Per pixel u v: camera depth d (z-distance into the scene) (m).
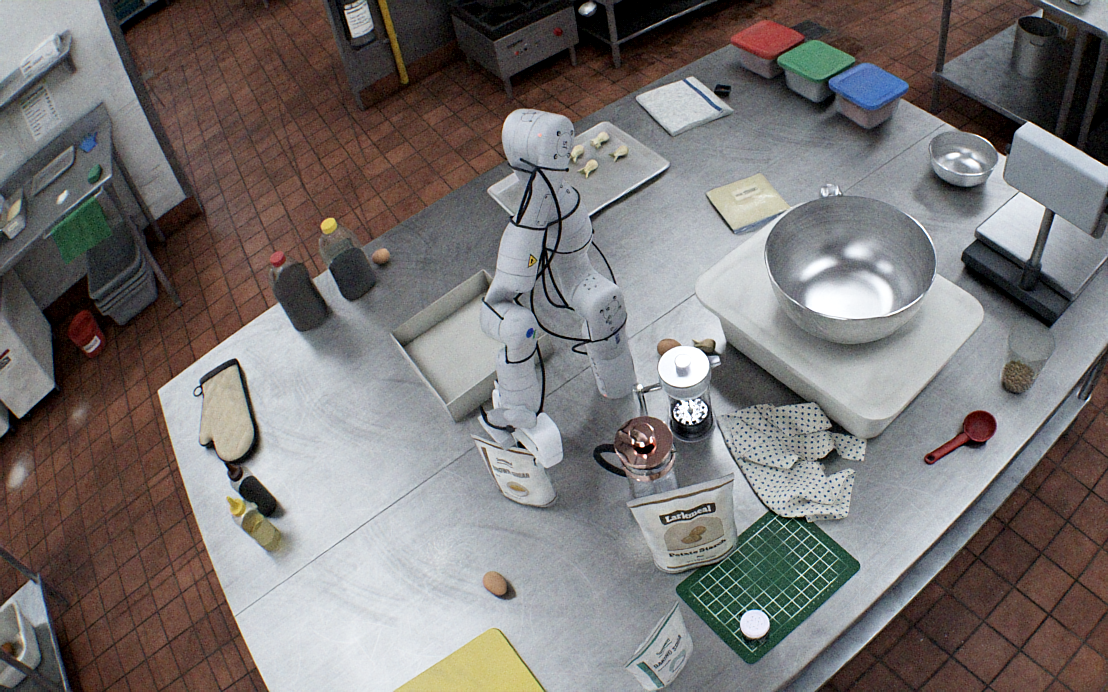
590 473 1.626
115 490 2.493
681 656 1.277
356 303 1.974
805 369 1.568
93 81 2.784
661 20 4.366
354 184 3.786
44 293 3.024
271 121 4.312
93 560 2.243
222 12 5.808
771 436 1.675
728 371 1.798
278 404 1.746
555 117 1.211
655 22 4.353
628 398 1.755
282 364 1.834
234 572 1.420
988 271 1.920
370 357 1.847
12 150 2.514
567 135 1.232
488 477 1.618
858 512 1.547
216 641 2.106
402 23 4.125
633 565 1.482
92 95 2.817
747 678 1.318
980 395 1.725
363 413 1.731
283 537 1.493
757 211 2.122
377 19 3.986
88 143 2.786
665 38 4.575
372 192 3.728
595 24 4.379
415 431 1.698
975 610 2.250
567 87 4.257
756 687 1.306
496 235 2.129
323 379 1.800
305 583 1.421
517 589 1.443
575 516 1.556
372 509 1.556
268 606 1.373
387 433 1.693
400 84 4.347
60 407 2.780
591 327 1.554
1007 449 1.626
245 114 4.419
